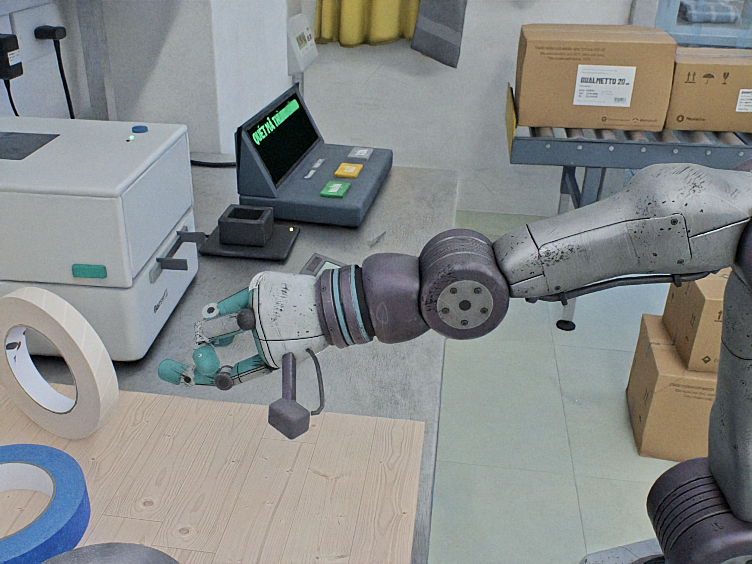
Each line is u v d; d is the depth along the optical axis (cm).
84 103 124.0
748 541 58.8
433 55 256.4
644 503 174.4
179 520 53.2
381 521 53.8
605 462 186.7
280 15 164.8
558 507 172.5
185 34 123.3
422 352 74.1
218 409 64.7
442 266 50.6
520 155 218.4
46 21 109.0
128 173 65.1
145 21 123.1
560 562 158.2
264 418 63.8
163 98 128.9
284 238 94.9
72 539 50.3
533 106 221.2
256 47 148.2
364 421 63.9
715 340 173.2
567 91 217.6
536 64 215.5
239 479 57.1
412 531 53.0
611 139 215.7
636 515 170.9
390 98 288.7
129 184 64.1
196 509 54.2
